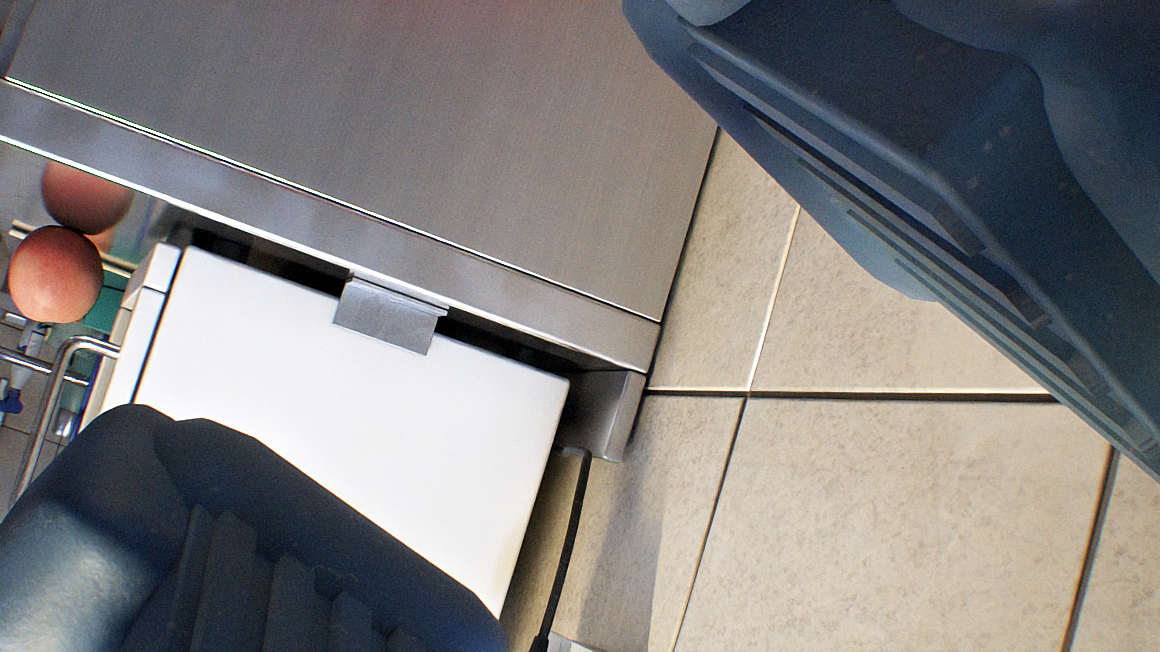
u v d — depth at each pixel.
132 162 0.801
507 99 0.885
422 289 0.860
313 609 0.086
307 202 0.837
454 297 0.866
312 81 0.841
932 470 0.601
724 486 0.774
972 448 0.580
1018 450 0.551
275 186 0.831
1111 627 0.468
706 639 0.733
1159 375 0.054
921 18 0.055
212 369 0.861
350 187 0.847
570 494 0.977
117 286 1.522
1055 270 0.051
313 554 0.088
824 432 0.696
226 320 0.866
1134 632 0.457
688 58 0.077
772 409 0.754
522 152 0.886
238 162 0.824
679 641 0.760
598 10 0.909
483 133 0.878
